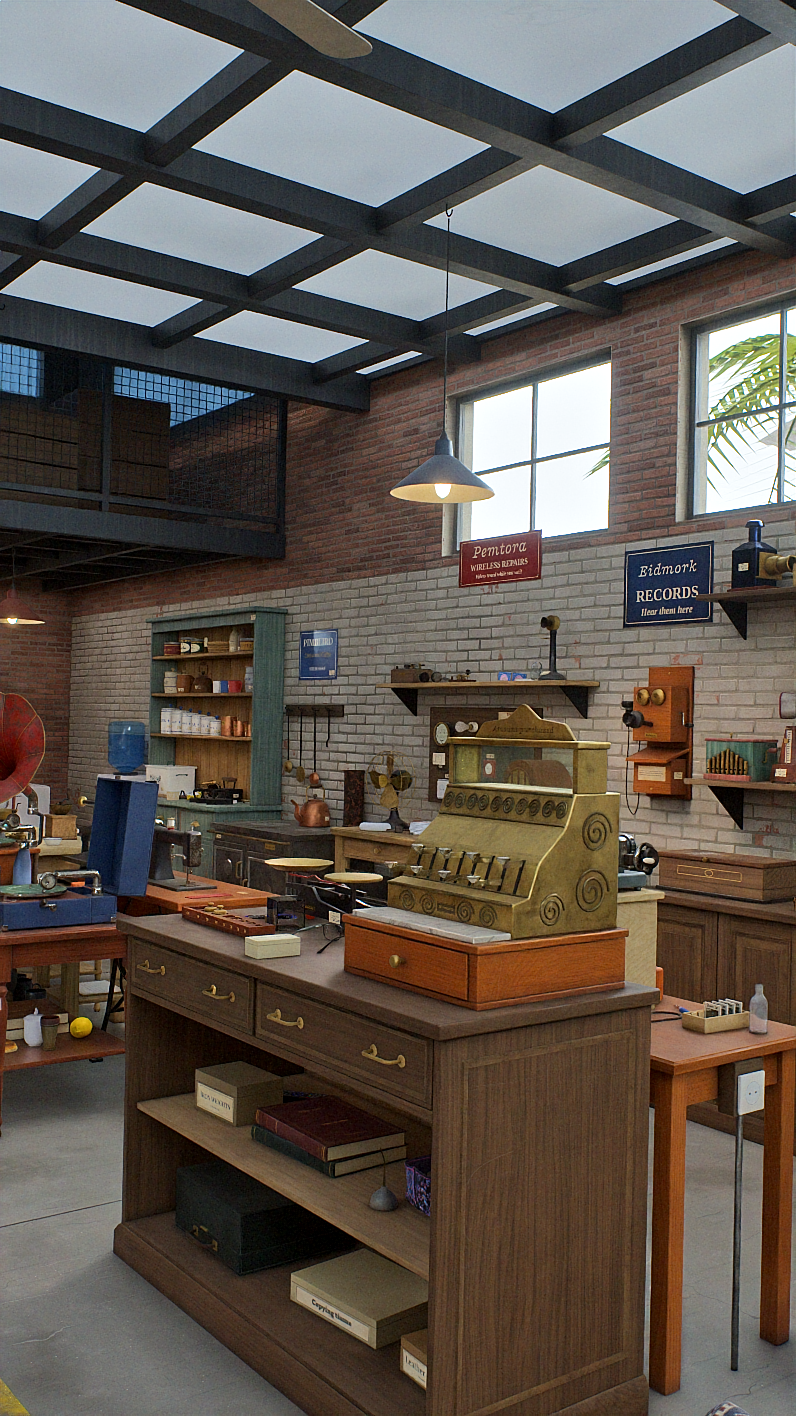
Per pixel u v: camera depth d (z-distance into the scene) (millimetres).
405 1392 2490
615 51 3702
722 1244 3463
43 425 7346
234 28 3402
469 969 2377
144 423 7379
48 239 5001
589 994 2523
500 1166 2361
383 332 6093
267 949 2828
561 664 5938
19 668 10404
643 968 3093
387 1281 2850
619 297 5671
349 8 3329
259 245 5289
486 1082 2340
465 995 2371
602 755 2571
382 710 7069
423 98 3762
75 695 10563
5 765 4977
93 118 4165
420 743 6785
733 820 5120
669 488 5436
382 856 6257
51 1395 2614
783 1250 2905
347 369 6763
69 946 4339
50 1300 3040
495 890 2531
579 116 3980
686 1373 2763
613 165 4245
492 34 3626
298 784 7751
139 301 6033
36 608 10489
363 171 4551
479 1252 2331
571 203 4792
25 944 4246
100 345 6253
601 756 2569
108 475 7228
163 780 8574
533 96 3980
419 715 6803
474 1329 2324
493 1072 2350
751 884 4512
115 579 9388
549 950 2463
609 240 5149
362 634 7245
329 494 7564
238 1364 2759
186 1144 3408
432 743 6652
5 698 4809
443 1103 2278
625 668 5616
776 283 5022
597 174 4254
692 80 3659
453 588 6600
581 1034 2488
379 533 7138
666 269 5427
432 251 5026
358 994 2475
